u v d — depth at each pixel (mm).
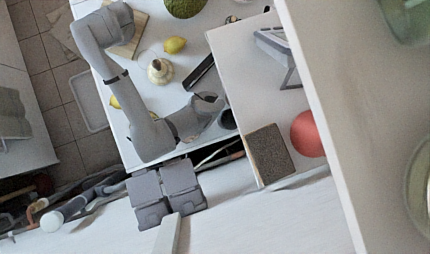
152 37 1057
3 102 1298
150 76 1046
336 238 357
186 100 1069
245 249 413
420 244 217
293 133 606
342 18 210
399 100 214
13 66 1618
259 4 1081
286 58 432
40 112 1765
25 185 1851
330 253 330
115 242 644
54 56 1850
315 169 681
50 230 850
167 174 680
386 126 213
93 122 1871
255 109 611
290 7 208
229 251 423
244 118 609
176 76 1065
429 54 215
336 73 210
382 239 214
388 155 214
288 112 615
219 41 604
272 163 584
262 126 612
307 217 446
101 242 679
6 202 1741
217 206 661
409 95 214
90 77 1865
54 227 850
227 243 453
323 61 210
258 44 581
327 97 210
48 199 1155
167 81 1053
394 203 215
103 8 588
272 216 497
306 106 618
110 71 578
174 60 1063
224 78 606
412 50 214
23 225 1382
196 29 1067
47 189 1827
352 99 211
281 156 585
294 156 617
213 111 858
